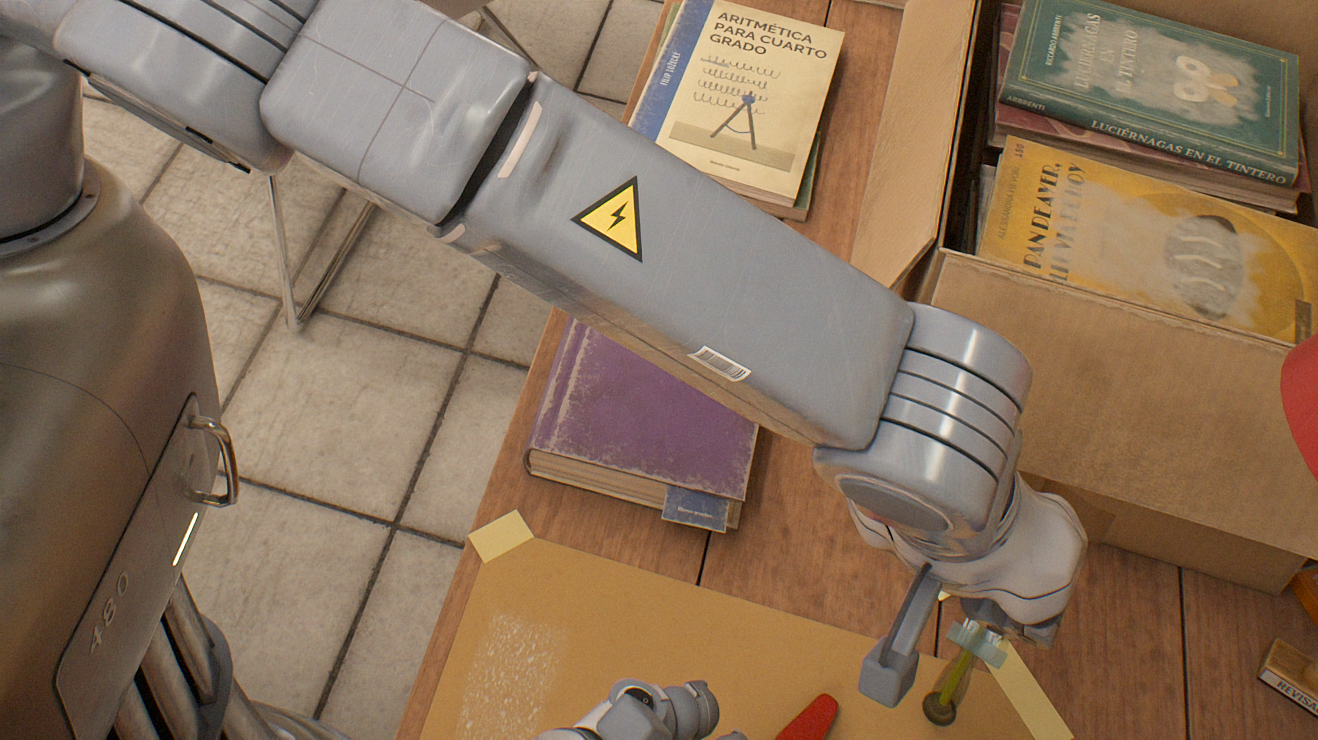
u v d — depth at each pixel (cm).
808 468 99.9
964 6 102.2
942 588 65.2
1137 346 82.6
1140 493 86.3
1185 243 93.3
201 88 48.1
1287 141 100.8
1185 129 101.3
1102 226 94.0
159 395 82.6
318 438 192.1
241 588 175.8
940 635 91.4
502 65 49.3
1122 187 96.8
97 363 78.7
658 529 95.8
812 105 123.2
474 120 48.4
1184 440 84.1
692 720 64.6
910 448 52.1
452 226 49.6
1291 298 90.3
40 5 54.7
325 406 195.9
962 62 96.3
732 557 94.5
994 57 112.3
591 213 49.6
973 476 52.2
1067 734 86.9
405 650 171.2
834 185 120.4
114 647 81.6
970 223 100.4
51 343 78.0
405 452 191.3
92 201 85.4
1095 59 106.2
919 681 88.9
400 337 205.3
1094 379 84.2
